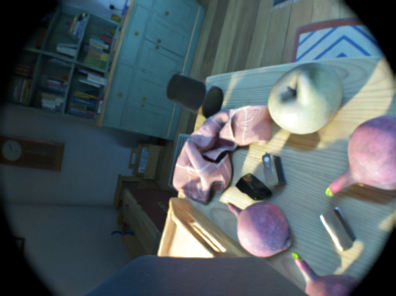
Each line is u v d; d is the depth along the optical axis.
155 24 1.674
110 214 2.010
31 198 1.667
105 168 2.093
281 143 0.277
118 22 1.729
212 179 0.332
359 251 0.175
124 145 2.175
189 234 0.305
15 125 1.474
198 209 0.407
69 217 1.705
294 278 0.227
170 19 1.749
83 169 1.948
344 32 0.826
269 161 0.253
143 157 2.135
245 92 0.349
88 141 1.926
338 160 0.212
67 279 1.005
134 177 2.253
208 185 0.339
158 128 1.934
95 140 1.969
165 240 0.443
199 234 0.306
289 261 0.238
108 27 1.732
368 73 0.192
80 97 1.640
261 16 1.308
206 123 0.332
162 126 1.951
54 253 1.180
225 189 0.353
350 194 0.196
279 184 0.255
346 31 0.817
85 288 0.994
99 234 1.597
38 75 1.470
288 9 1.123
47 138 1.679
